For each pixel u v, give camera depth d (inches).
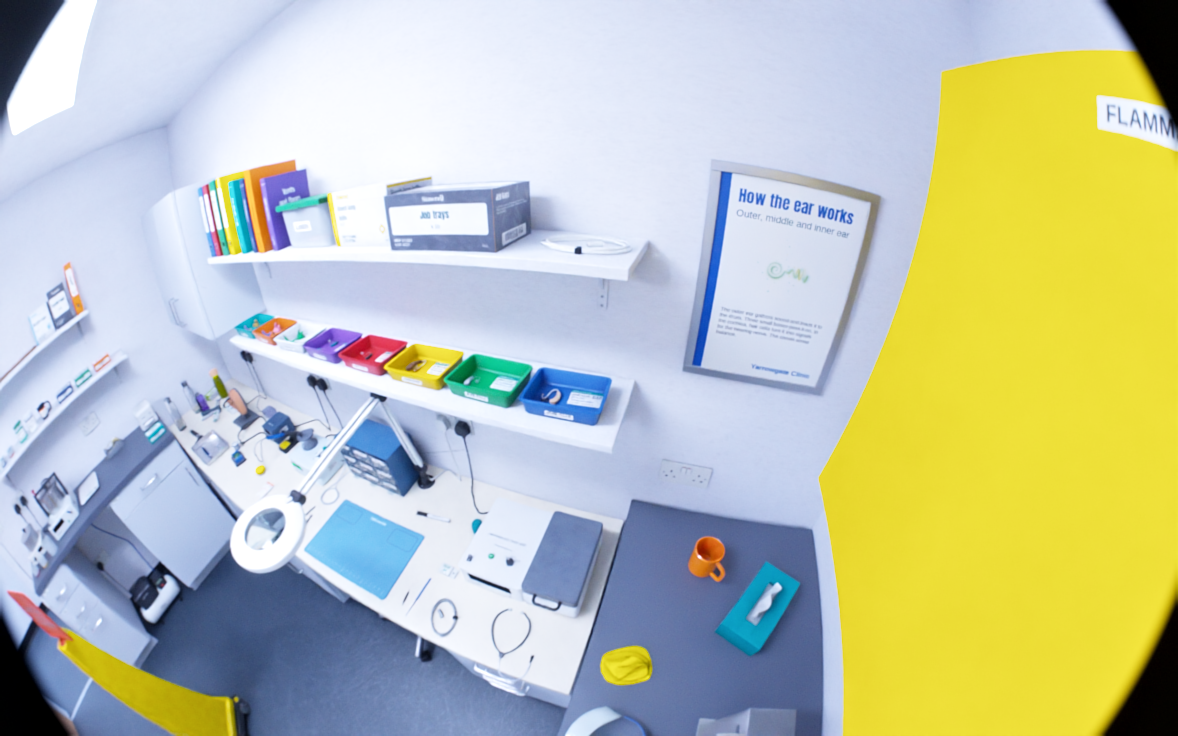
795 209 23.09
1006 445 6.07
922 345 11.51
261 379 63.59
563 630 34.12
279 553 22.73
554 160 26.68
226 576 52.58
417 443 52.57
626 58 21.04
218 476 45.08
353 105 27.57
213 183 28.02
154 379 48.40
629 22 19.40
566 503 48.89
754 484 37.80
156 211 30.25
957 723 3.29
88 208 22.78
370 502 46.81
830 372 28.78
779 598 29.12
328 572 36.24
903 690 6.27
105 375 34.58
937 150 9.51
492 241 23.30
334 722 35.36
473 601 36.36
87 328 28.81
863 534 13.20
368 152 30.11
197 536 48.76
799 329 27.59
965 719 3.13
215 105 30.49
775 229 24.34
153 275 44.67
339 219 26.81
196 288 35.38
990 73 4.83
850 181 20.78
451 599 36.24
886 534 11.40
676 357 32.73
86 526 20.37
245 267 43.52
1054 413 4.32
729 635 27.51
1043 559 3.45
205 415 57.54
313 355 36.90
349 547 39.88
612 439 28.15
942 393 9.81
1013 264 6.13
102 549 27.53
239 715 26.76
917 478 10.39
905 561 9.53
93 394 31.27
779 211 23.57
